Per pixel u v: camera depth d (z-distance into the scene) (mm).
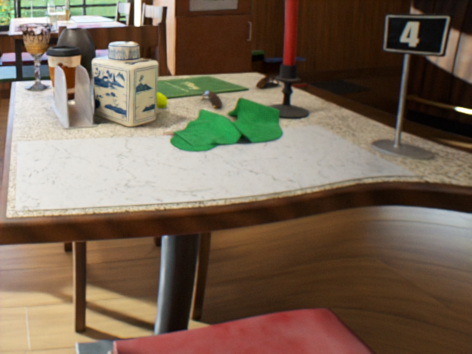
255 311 1173
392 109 2956
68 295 1340
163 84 1044
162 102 858
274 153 609
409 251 1425
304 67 3951
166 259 846
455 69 2417
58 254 1564
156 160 607
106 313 1247
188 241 818
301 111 776
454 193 479
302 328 588
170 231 470
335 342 574
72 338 1148
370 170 515
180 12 3226
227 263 1440
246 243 1547
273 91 959
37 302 1312
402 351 1091
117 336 1144
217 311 1200
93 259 1526
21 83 1125
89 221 465
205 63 3280
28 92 1026
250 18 3253
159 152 635
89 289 1365
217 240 1591
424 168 522
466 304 1271
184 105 878
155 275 1415
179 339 592
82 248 1132
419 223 1583
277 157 594
